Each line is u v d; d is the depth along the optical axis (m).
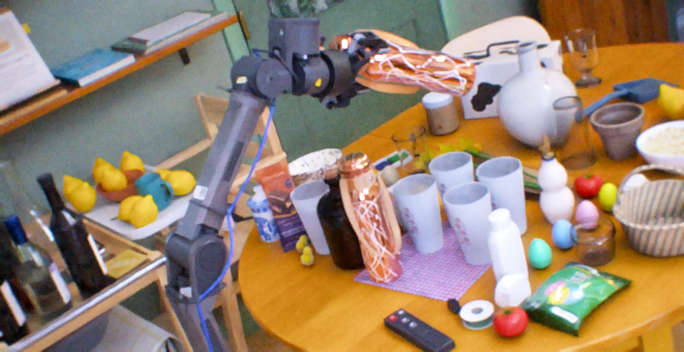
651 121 2.147
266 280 1.979
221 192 1.333
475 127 2.385
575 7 3.614
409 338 1.637
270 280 1.974
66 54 2.599
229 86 2.955
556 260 1.747
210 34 2.596
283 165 2.076
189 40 2.558
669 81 2.313
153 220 2.296
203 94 2.737
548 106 2.076
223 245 1.333
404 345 1.640
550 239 1.817
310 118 3.199
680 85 2.275
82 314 1.960
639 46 2.567
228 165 1.333
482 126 2.379
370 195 1.744
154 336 2.238
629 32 3.867
